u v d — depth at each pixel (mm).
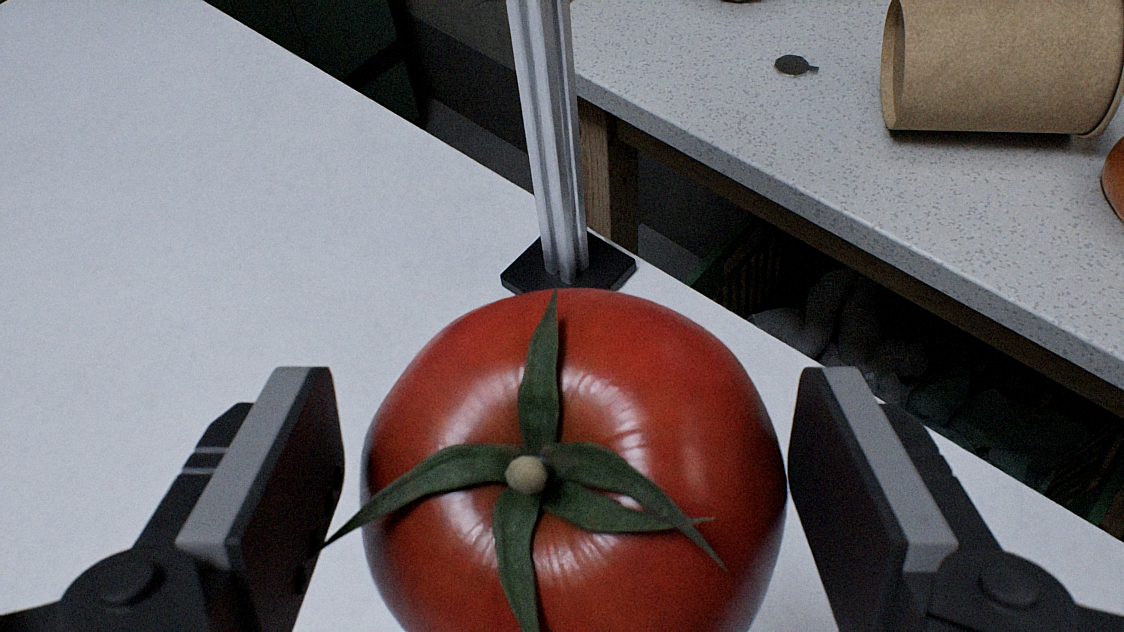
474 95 1803
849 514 99
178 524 94
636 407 111
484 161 1817
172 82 654
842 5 717
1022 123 574
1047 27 536
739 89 668
